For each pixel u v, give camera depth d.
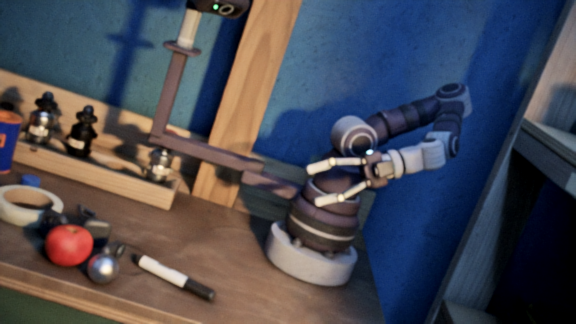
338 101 1.531
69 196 1.227
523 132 1.201
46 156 1.286
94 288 0.970
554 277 1.649
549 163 1.065
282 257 1.234
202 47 1.497
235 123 1.399
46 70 1.510
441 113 1.189
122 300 0.969
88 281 0.982
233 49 1.499
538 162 1.104
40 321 1.008
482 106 1.535
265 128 1.547
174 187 1.333
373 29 1.488
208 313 1.011
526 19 1.483
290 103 1.532
